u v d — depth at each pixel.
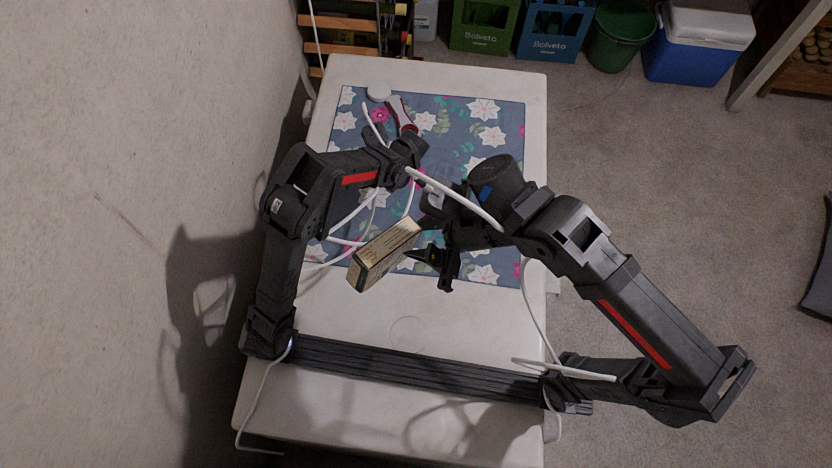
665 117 2.331
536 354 0.999
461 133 1.241
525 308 1.042
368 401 0.961
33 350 0.585
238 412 0.953
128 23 0.689
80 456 0.692
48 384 0.615
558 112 2.344
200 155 0.953
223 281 1.133
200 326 1.040
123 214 0.734
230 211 1.127
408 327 1.025
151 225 0.813
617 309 0.538
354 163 0.777
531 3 2.190
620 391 0.671
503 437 0.930
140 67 0.730
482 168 0.601
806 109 2.354
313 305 1.047
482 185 0.573
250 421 0.945
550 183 2.170
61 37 0.570
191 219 0.948
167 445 0.949
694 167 2.205
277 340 0.882
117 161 0.705
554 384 0.829
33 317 0.580
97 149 0.659
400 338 1.015
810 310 1.907
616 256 0.543
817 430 1.711
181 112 0.863
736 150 2.246
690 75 2.355
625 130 2.297
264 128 1.278
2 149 0.510
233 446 1.318
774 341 1.855
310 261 1.090
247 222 1.239
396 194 1.164
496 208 0.587
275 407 0.956
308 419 0.947
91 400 0.705
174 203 0.878
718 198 2.134
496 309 1.041
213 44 0.948
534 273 1.076
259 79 1.203
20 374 0.568
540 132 1.243
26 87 0.530
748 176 2.184
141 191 0.773
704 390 0.516
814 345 1.846
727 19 2.149
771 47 2.264
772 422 1.726
